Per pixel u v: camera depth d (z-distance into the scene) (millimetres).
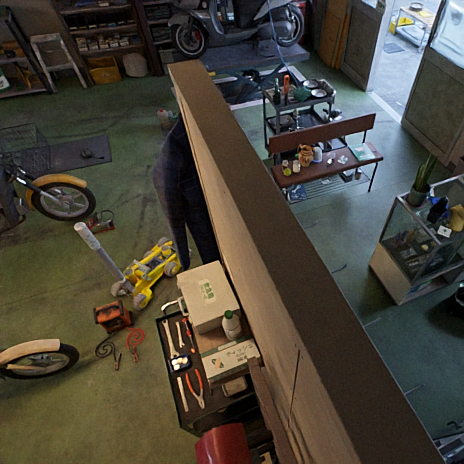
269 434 1085
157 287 2766
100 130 3995
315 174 2987
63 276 2796
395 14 6131
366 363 419
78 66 4644
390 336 2583
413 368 2443
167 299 2704
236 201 578
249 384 1596
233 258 1018
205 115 728
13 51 4009
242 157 648
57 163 3610
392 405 391
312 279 490
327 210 3349
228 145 669
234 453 1009
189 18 3782
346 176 3307
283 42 4273
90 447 2083
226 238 1012
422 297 2797
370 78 4578
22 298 2665
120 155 3737
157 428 2157
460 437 1552
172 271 2763
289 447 846
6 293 2686
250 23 3923
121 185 3457
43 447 2074
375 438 370
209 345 1335
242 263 831
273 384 1214
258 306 819
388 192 3535
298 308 461
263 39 4132
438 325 2651
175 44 3941
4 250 2930
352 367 416
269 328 760
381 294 2800
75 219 3114
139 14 4137
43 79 4259
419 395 2333
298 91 3115
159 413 2209
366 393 398
